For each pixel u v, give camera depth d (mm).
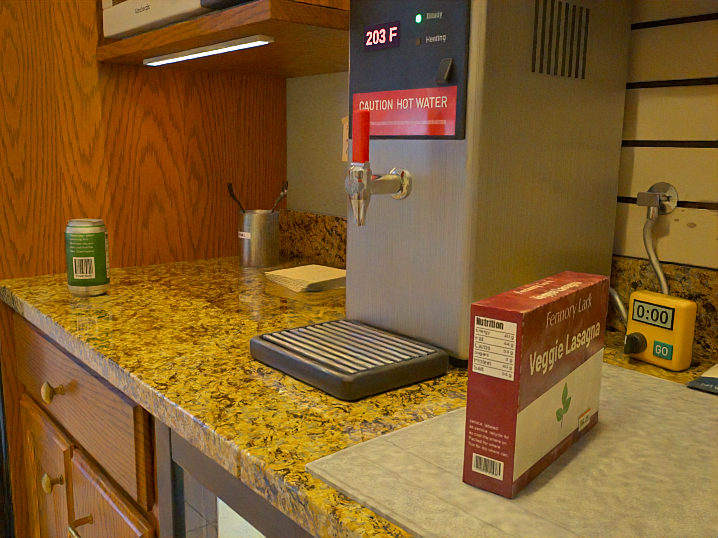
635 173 910
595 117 833
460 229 724
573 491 488
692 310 757
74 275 1081
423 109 741
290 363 725
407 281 796
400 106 768
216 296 1113
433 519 449
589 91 817
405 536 436
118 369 759
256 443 570
